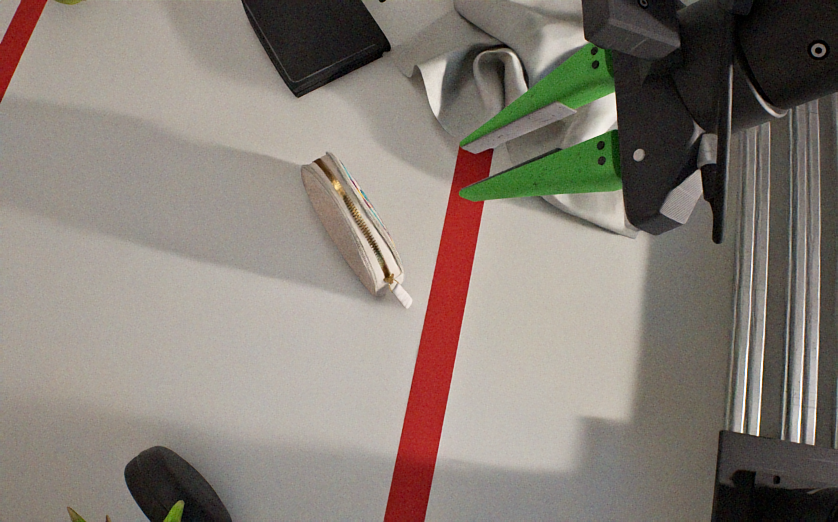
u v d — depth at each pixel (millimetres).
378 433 498
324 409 503
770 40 261
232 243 543
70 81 591
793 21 253
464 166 564
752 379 490
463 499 483
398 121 577
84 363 513
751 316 508
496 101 554
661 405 504
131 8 616
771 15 259
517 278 535
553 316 525
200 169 563
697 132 296
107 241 544
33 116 580
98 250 541
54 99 586
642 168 309
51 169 564
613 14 251
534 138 557
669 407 503
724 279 534
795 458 465
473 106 578
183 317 524
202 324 523
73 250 541
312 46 580
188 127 576
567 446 495
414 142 571
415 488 485
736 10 262
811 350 495
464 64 589
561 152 357
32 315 524
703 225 549
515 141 557
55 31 609
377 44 581
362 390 507
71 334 520
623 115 324
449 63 557
